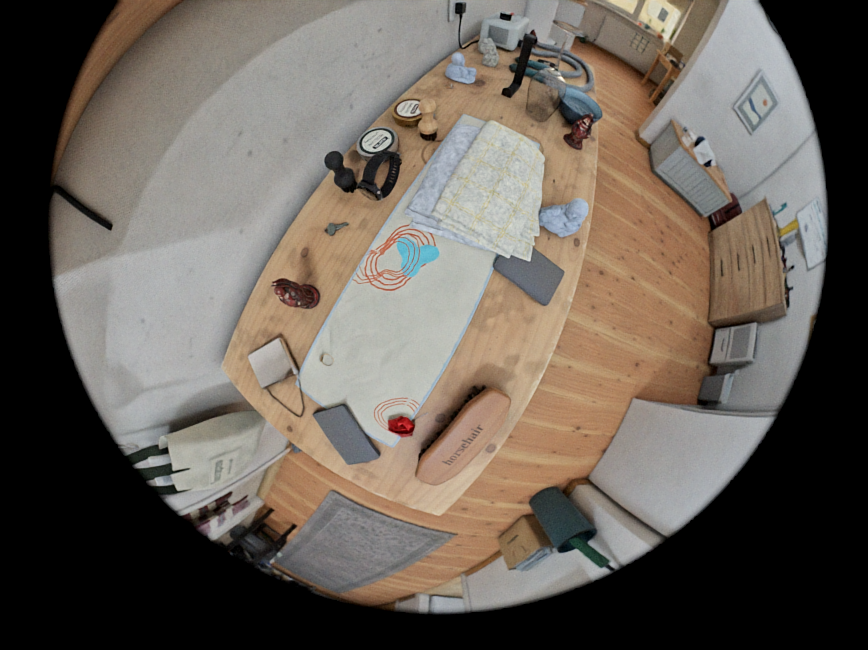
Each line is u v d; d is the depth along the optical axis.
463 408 0.210
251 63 0.156
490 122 0.349
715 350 0.605
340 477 0.566
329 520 0.352
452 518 0.451
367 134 0.383
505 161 0.325
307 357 0.254
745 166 0.599
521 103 0.463
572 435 0.667
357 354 0.262
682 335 0.800
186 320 0.167
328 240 0.328
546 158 0.395
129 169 0.060
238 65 0.142
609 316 0.927
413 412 0.230
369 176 0.289
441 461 0.168
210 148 0.162
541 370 0.252
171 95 0.082
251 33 0.129
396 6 0.296
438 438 0.192
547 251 0.322
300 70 0.229
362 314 0.285
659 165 1.220
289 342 0.262
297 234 0.331
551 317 0.282
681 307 0.886
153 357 0.088
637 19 1.572
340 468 0.178
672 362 0.737
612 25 1.916
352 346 0.266
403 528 0.392
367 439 0.204
